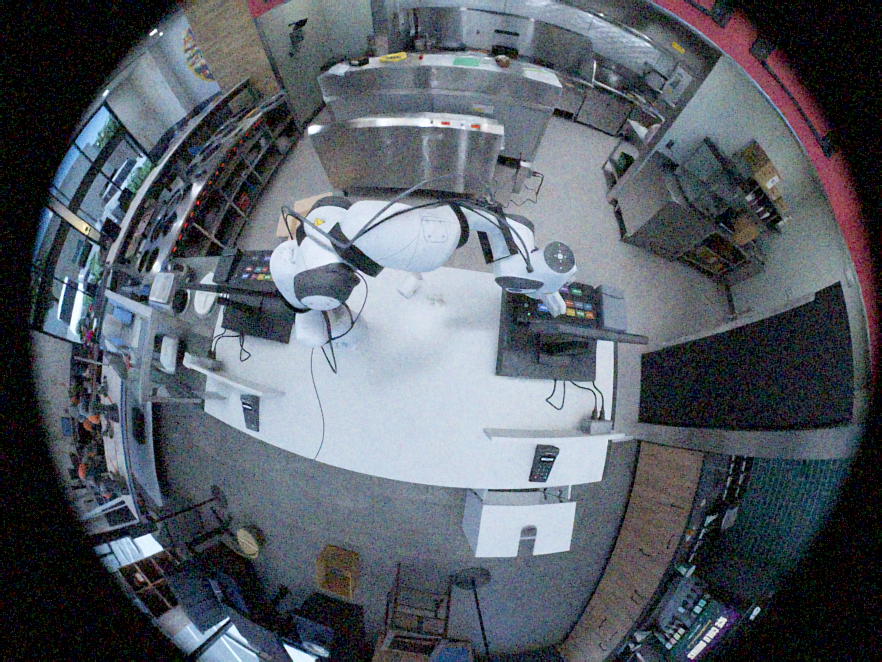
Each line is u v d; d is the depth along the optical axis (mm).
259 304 848
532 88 1328
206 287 516
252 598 755
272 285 834
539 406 933
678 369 1387
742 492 639
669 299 2098
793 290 900
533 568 1377
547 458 830
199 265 998
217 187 1408
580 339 900
